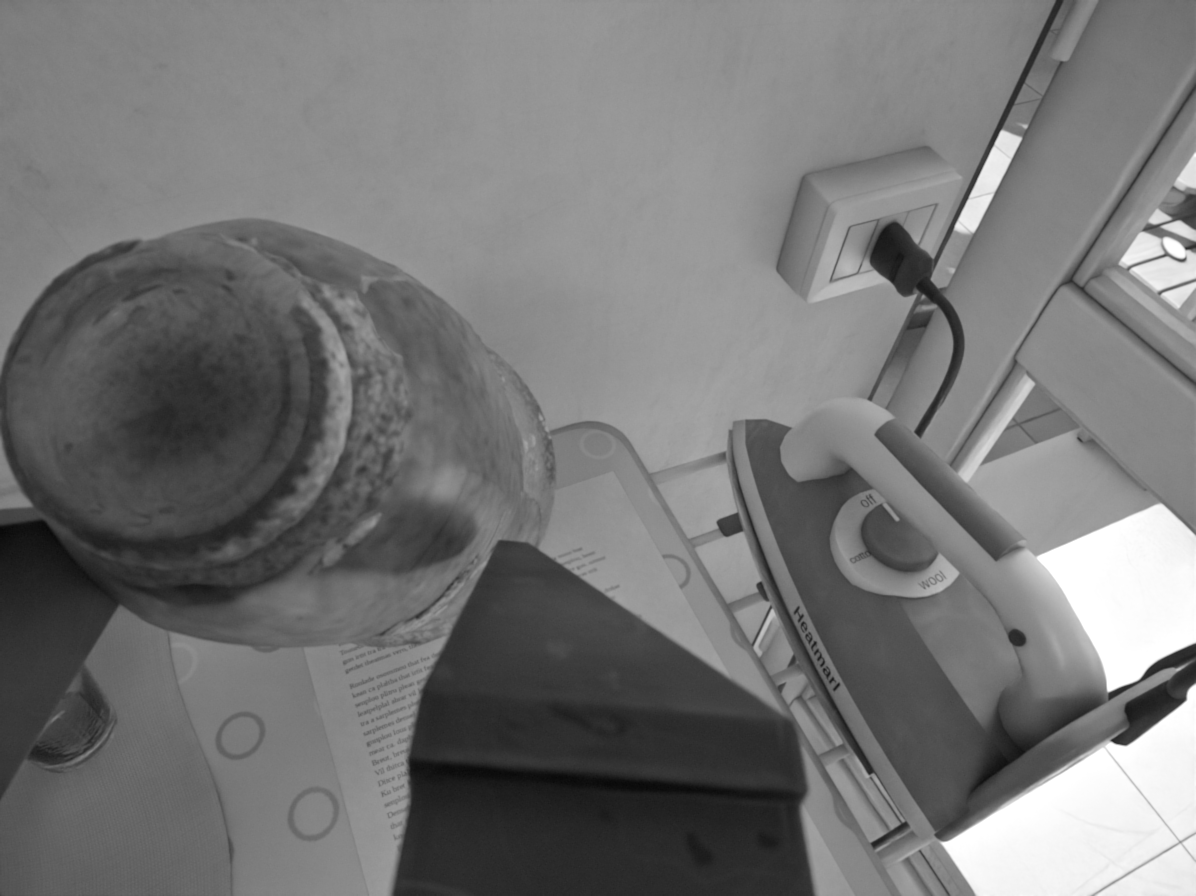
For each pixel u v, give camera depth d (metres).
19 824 0.405
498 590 0.095
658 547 0.521
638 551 0.518
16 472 0.091
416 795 0.052
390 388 0.104
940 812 0.405
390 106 0.397
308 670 0.460
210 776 0.422
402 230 0.451
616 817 0.052
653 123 0.467
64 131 0.346
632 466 0.558
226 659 0.461
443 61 0.391
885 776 0.435
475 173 0.444
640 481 0.550
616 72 0.434
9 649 0.110
